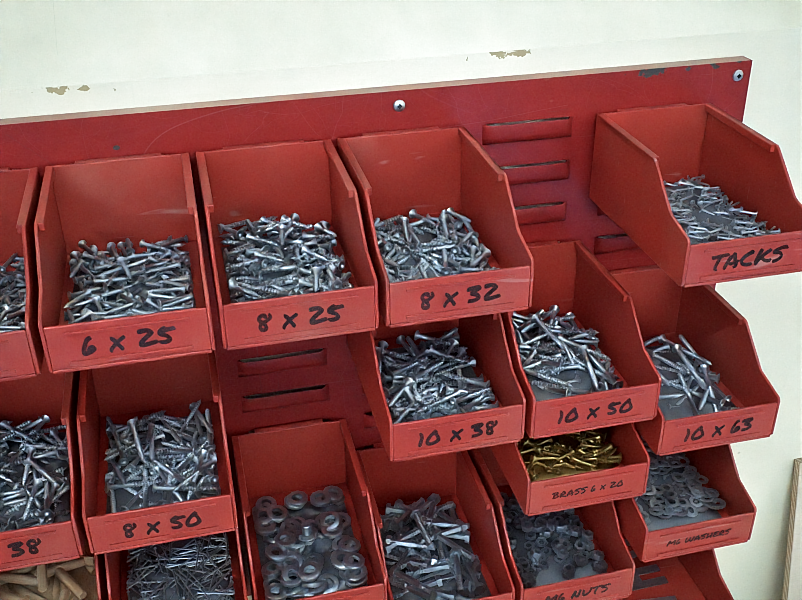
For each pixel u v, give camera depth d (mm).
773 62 835
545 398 755
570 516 913
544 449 801
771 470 1082
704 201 774
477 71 774
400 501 908
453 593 827
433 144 768
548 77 775
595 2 804
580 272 849
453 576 847
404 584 839
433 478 934
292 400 855
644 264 885
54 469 738
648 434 774
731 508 861
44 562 670
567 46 783
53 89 702
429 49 762
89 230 733
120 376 799
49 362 599
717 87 816
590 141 811
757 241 687
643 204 731
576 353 804
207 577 792
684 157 830
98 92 711
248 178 744
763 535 1132
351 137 749
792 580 1122
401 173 773
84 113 711
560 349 794
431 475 932
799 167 895
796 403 1041
